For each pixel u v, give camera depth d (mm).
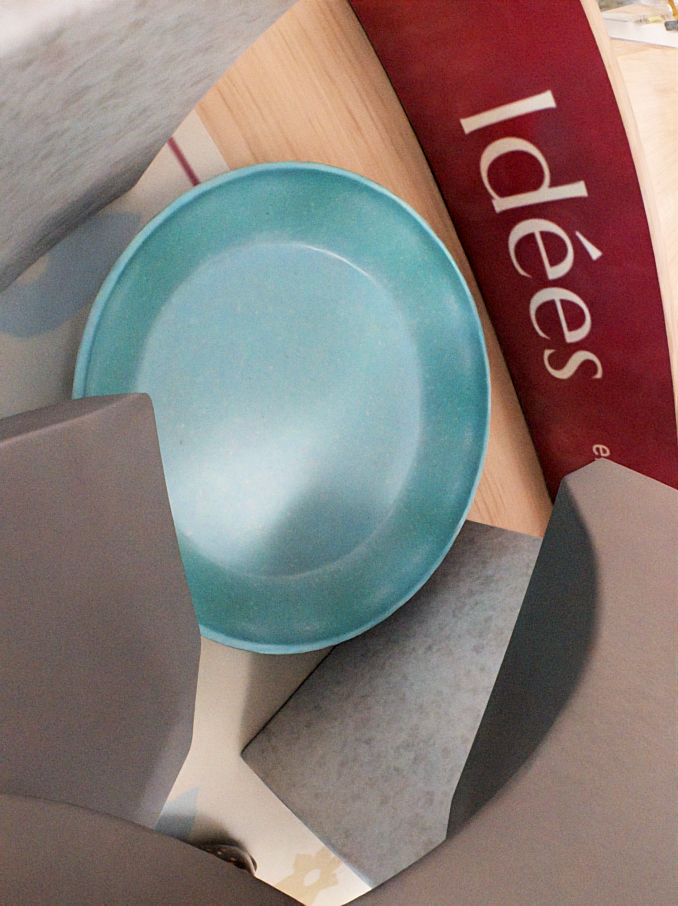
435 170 156
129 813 68
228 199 96
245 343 126
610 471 59
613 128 110
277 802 184
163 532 79
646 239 137
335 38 106
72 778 53
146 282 93
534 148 130
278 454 145
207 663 147
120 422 58
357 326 153
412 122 141
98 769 60
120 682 64
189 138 93
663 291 150
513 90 114
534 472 271
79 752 55
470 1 89
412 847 122
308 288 135
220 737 157
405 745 146
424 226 136
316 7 95
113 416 55
